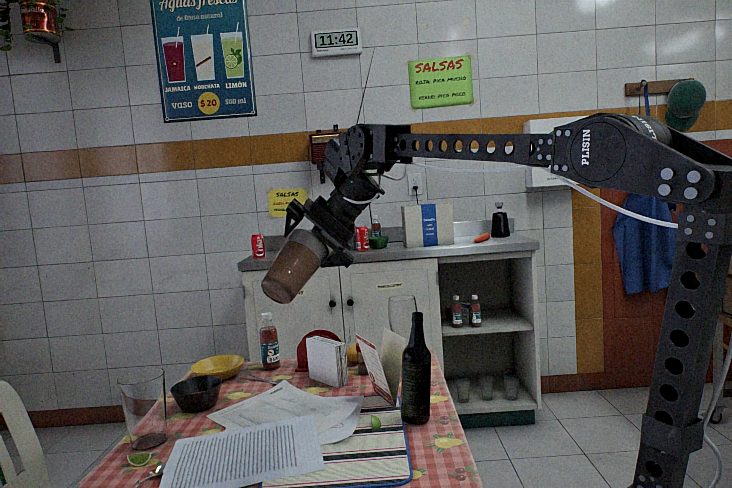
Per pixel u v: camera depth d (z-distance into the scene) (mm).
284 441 967
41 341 2801
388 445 928
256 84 2643
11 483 1265
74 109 2663
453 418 1021
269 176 2695
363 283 2336
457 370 2799
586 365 2798
